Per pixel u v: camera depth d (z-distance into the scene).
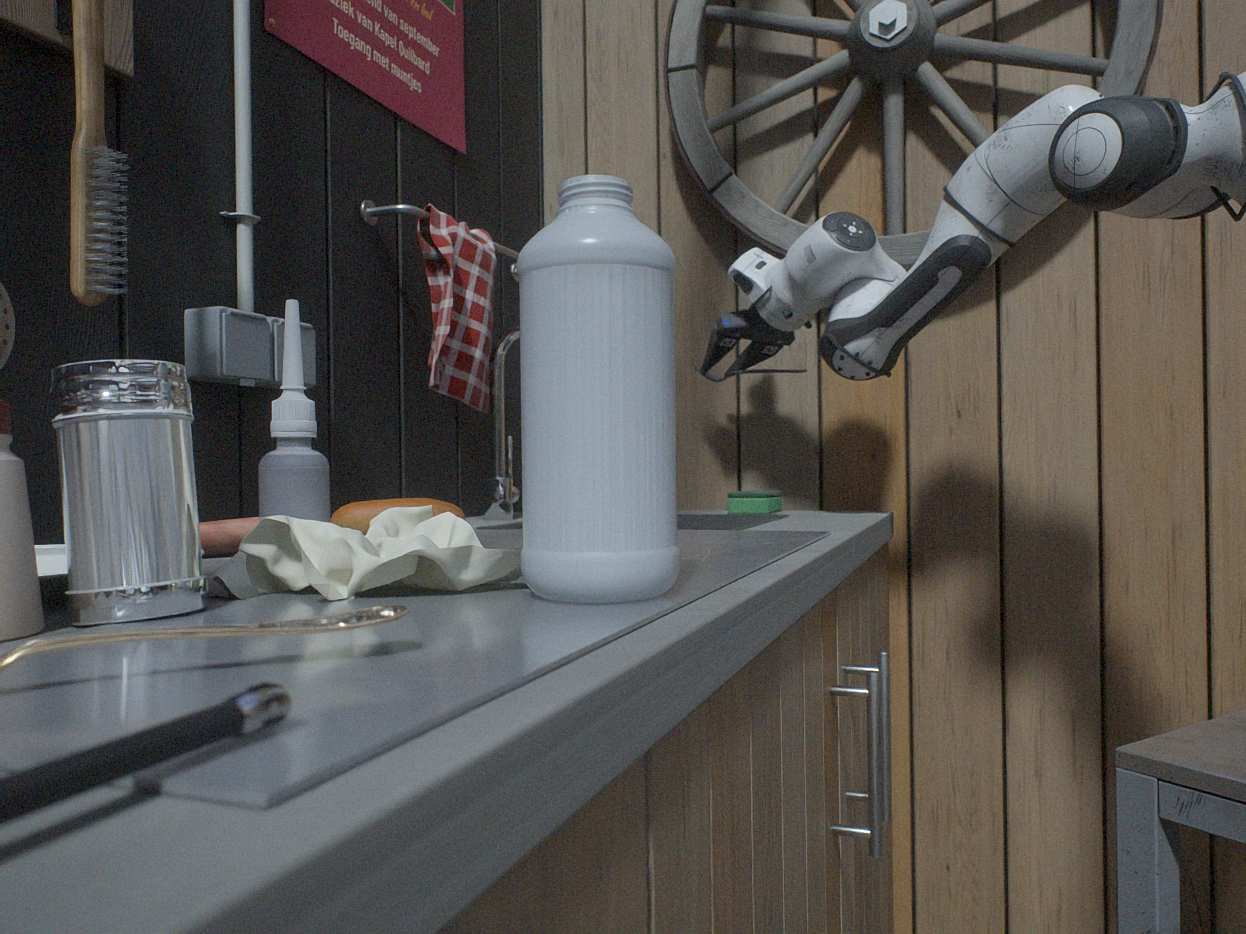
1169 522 1.328
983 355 1.416
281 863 0.177
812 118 1.508
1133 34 1.282
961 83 1.425
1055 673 1.383
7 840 0.188
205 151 0.941
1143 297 1.338
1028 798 1.397
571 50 1.659
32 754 0.234
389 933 0.206
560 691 0.307
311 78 1.093
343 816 0.199
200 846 0.184
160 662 0.346
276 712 0.246
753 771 0.568
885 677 0.929
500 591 0.531
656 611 0.450
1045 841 1.389
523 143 1.604
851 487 1.487
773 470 1.532
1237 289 1.297
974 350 1.421
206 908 0.159
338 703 0.281
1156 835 0.745
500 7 1.532
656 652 0.378
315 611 0.465
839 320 1.190
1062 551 1.379
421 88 1.304
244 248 0.967
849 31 1.415
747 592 0.538
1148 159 0.842
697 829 0.456
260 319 0.943
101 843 0.186
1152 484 1.335
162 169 0.891
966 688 1.427
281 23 1.042
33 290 0.767
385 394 1.221
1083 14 1.365
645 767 0.395
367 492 1.183
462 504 1.398
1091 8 1.376
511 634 0.394
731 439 1.557
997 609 1.410
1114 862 1.355
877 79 1.421
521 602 0.487
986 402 1.415
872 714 0.842
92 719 0.267
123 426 0.442
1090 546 1.365
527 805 0.269
